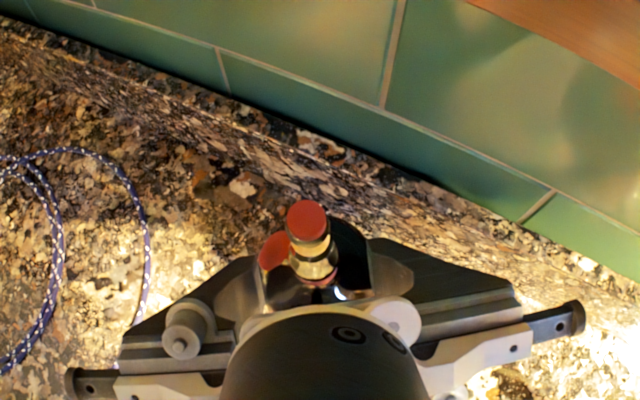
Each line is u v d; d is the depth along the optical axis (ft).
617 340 0.989
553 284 0.883
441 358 0.435
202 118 0.939
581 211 0.769
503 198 0.865
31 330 0.955
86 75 1.013
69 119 1.164
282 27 0.704
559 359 0.977
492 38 0.536
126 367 0.464
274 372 0.319
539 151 0.687
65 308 0.993
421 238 0.990
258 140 0.914
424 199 0.855
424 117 0.758
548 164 0.704
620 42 0.404
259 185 1.106
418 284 0.554
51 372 0.939
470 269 0.572
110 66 0.949
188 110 0.934
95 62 0.953
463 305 0.497
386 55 0.665
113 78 0.955
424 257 0.638
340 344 0.348
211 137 1.014
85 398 0.464
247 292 0.678
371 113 0.820
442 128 0.762
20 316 0.979
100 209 1.078
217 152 1.084
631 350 0.980
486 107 0.661
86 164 1.118
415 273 0.588
